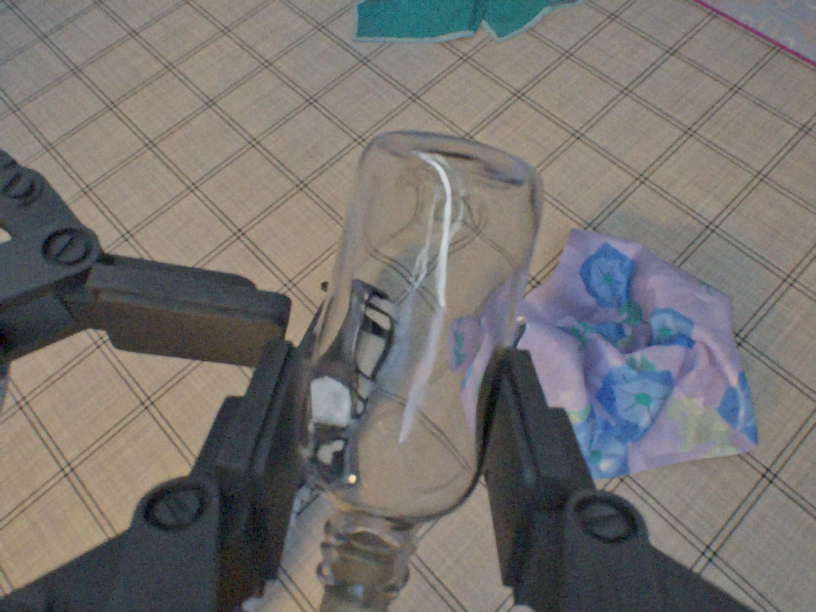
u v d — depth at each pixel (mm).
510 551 102
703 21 590
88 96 594
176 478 90
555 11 608
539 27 599
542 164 528
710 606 81
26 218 124
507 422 109
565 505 96
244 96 582
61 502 426
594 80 566
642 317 438
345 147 548
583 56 579
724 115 539
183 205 531
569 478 91
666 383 390
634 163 523
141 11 643
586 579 78
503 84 570
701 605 81
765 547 388
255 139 558
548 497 93
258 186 535
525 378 114
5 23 647
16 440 447
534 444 97
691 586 84
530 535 96
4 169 127
